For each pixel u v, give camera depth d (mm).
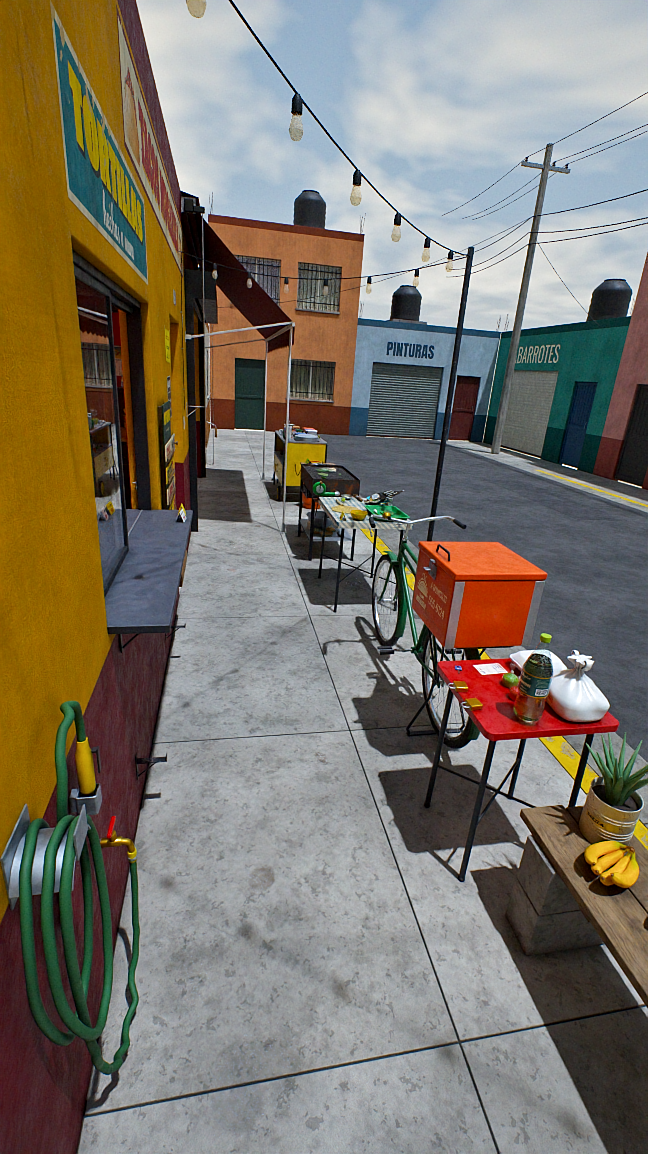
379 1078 1465
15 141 936
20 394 954
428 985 1700
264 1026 1562
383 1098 1425
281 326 6212
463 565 2274
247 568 5130
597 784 1804
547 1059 1534
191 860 2068
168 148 3682
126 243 2028
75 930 1291
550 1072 1506
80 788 1236
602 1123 1408
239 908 1898
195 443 5781
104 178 1650
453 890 2025
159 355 3092
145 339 2707
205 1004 1605
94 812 1256
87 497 1425
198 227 5547
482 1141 1358
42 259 1075
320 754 2696
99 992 1536
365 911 1921
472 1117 1401
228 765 2575
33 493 1018
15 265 934
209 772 2522
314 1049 1518
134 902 1556
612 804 1718
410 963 1760
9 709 899
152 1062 1464
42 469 1069
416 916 1917
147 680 2540
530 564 2351
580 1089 1474
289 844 2170
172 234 3951
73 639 1285
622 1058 1550
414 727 2960
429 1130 1371
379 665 3573
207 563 5183
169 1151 1301
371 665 3565
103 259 1632
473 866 2132
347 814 2340
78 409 1340
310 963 1738
